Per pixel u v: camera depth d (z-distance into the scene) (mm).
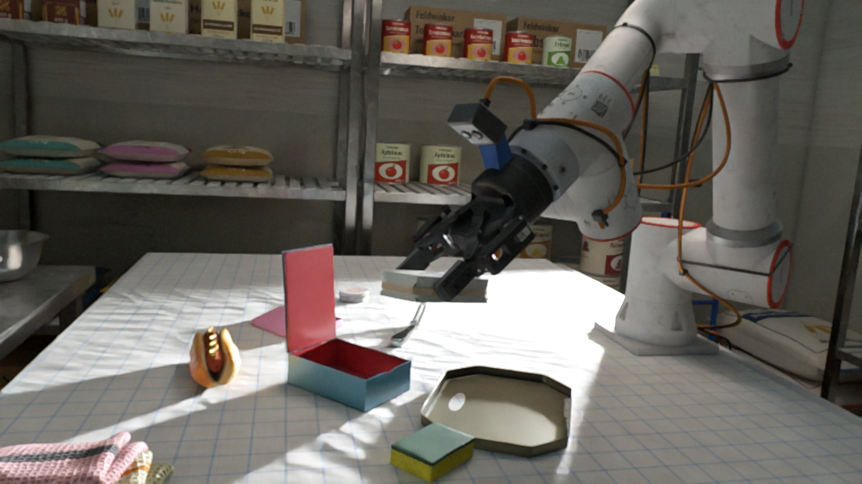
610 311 1406
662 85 2237
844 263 2170
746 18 878
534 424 827
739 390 991
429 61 2053
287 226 2547
